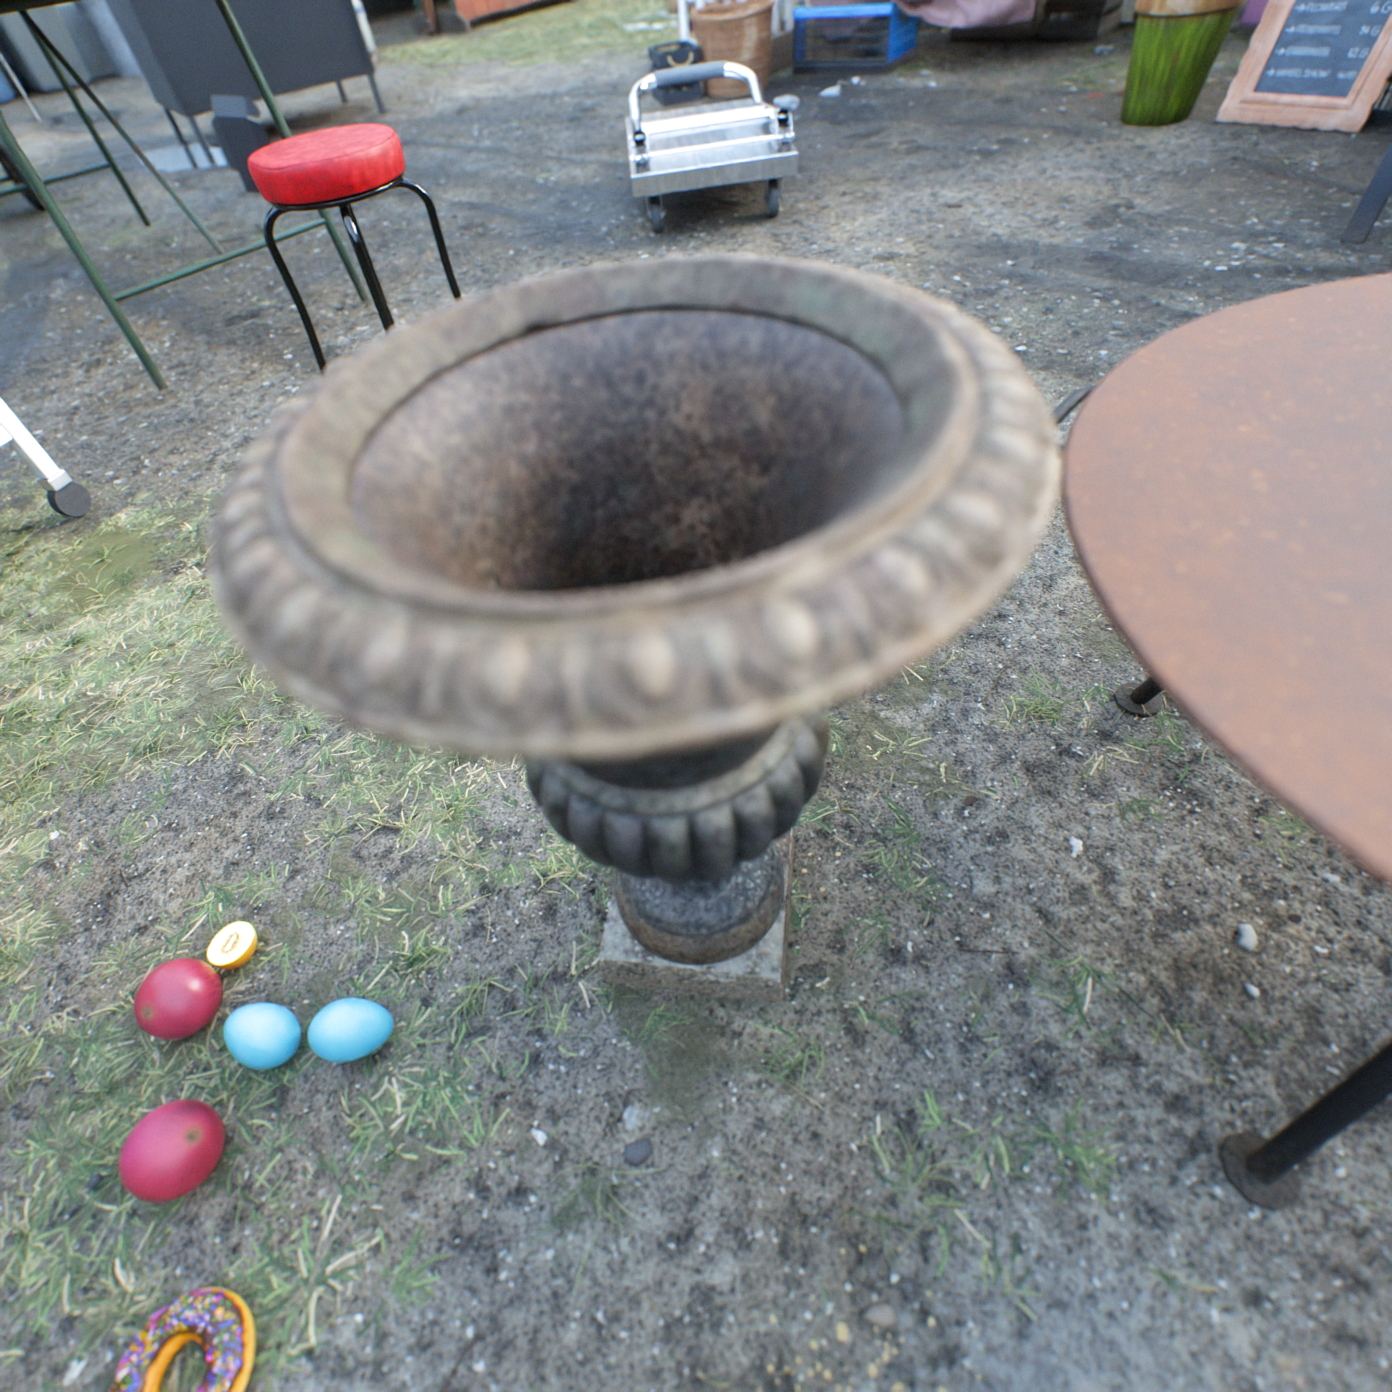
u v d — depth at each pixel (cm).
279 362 196.5
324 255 253.1
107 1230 68.3
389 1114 72.2
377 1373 59.7
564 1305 61.2
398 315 209.4
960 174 238.8
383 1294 62.9
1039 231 200.8
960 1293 59.1
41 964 86.9
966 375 35.4
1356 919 74.7
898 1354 57.1
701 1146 67.7
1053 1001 72.6
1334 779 35.0
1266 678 39.3
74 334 226.9
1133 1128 65.0
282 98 474.3
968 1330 57.6
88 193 350.5
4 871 96.3
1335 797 34.4
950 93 307.4
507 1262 63.5
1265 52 229.3
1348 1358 54.8
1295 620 41.7
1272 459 51.4
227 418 177.6
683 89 346.7
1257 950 73.7
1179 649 41.2
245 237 277.4
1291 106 229.2
